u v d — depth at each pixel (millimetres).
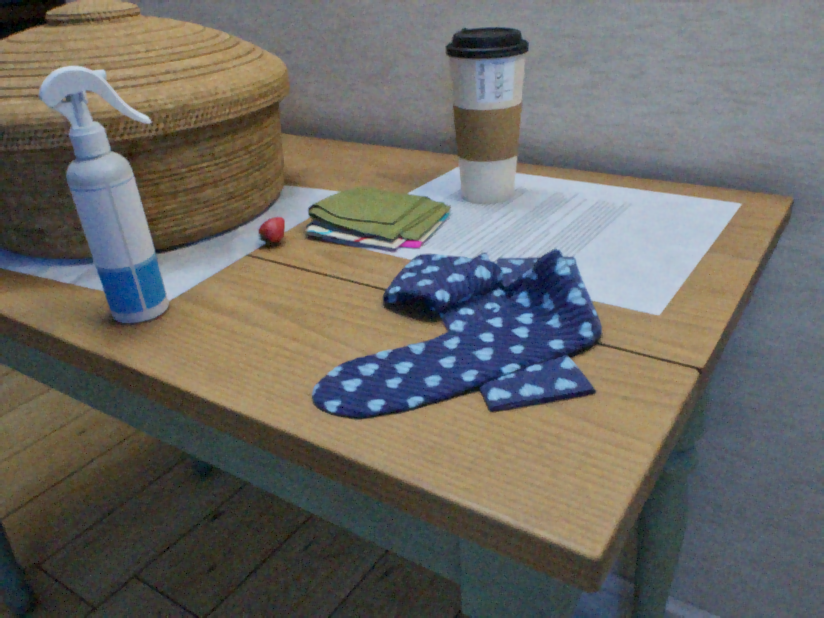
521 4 810
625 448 389
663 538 892
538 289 512
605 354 476
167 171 639
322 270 623
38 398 1885
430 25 885
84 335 540
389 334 516
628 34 759
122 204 509
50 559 1378
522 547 347
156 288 552
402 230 661
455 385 444
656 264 595
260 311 559
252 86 665
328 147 993
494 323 505
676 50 740
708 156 768
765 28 687
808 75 684
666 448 404
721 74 726
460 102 707
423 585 1274
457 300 532
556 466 380
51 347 555
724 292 545
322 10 965
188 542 1397
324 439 411
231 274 626
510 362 459
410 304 556
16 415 1820
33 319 569
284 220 680
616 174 835
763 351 829
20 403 1869
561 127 847
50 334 550
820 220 734
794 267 768
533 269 509
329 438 412
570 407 425
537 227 684
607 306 535
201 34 700
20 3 2343
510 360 461
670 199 732
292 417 432
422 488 373
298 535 1398
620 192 759
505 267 591
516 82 693
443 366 465
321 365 483
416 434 411
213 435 554
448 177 839
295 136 1060
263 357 497
